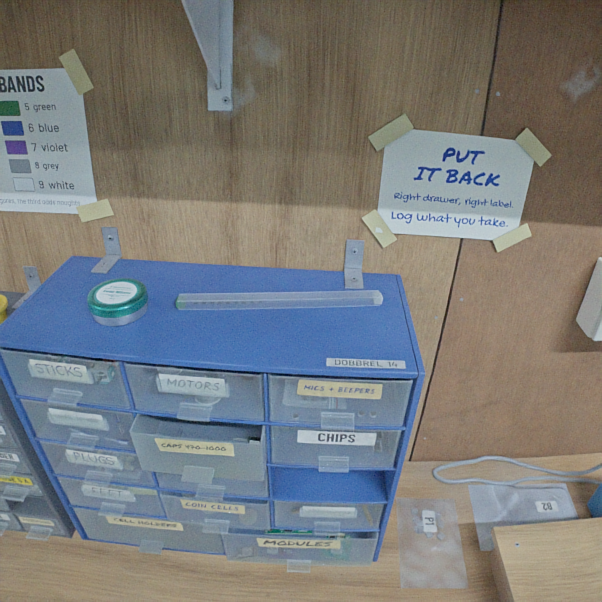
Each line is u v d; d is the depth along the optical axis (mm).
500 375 545
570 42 365
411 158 414
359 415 365
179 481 412
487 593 440
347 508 415
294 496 412
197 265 451
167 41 361
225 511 410
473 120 399
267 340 353
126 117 390
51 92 374
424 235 453
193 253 457
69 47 357
